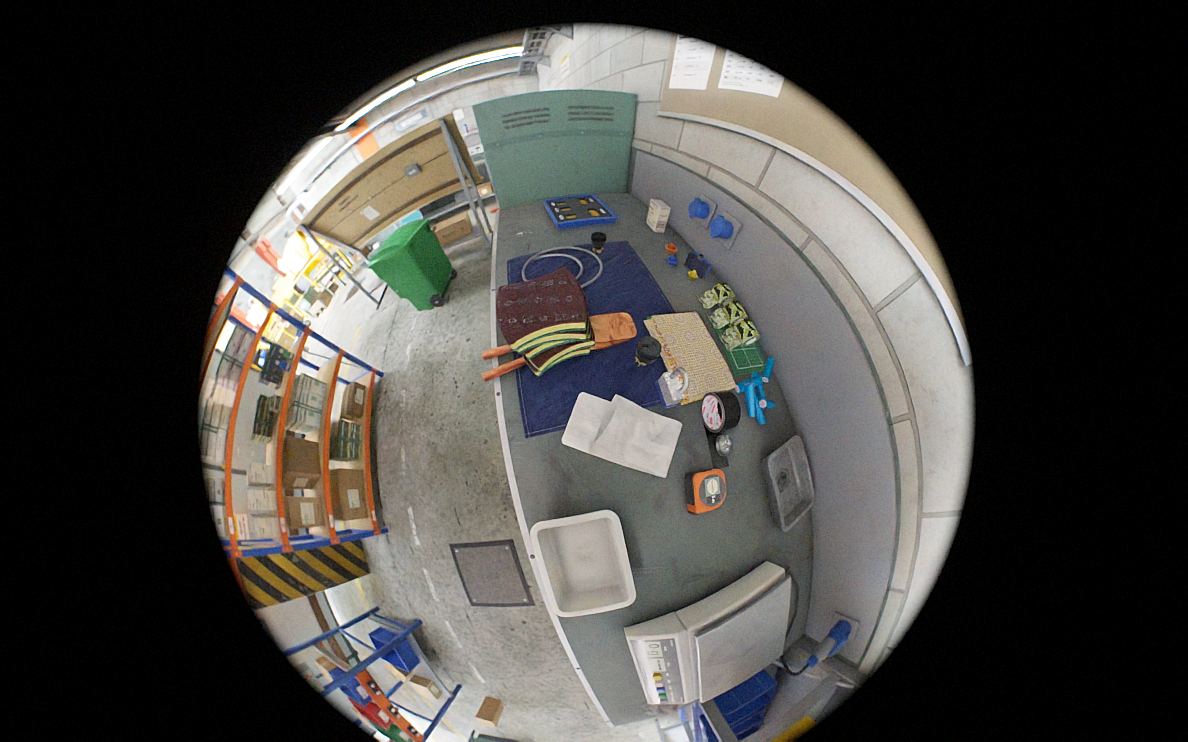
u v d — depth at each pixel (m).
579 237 0.525
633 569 0.297
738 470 0.340
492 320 0.431
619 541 0.260
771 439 0.355
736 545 0.299
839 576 0.159
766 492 0.324
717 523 0.314
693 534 0.311
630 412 0.354
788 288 0.275
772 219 0.226
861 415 0.174
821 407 0.274
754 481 0.332
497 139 0.331
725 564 0.289
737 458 0.346
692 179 0.341
